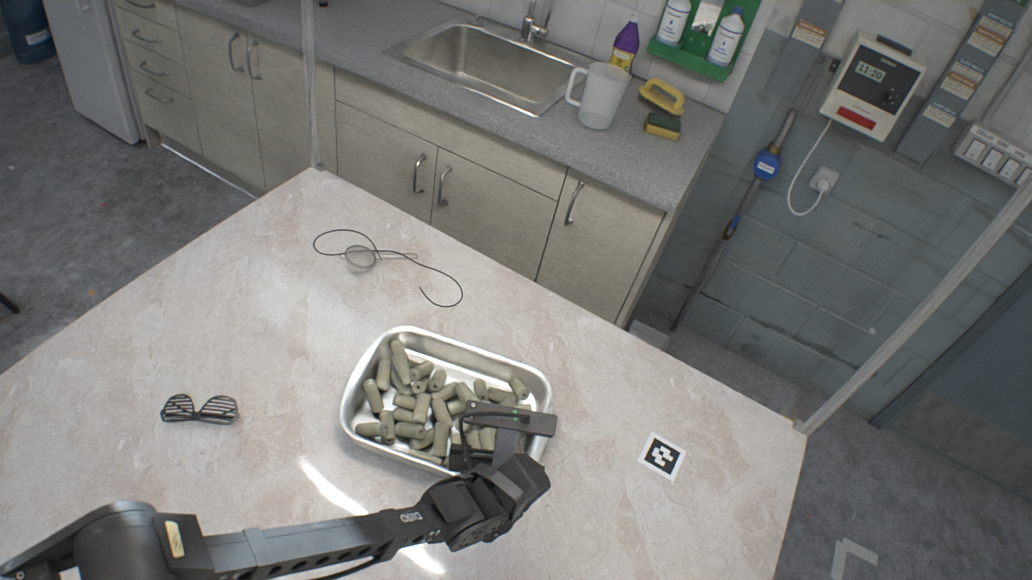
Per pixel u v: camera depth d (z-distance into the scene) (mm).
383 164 1821
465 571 877
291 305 1192
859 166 1615
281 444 973
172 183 2428
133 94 2386
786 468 1104
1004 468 1910
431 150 1684
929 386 1908
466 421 751
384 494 945
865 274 1801
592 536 951
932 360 1834
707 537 978
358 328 1181
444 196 1770
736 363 2236
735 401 1207
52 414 913
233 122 2097
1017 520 1867
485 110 1483
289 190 1449
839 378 2084
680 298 2254
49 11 2225
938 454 2056
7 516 771
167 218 2272
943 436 1988
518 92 1917
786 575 1638
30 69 2928
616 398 1165
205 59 1962
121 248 2114
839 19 1415
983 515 1870
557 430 1090
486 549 908
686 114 1675
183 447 931
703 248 2071
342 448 990
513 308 1293
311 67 1322
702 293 2190
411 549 887
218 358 1069
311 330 1157
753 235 1935
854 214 1706
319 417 1024
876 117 1411
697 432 1136
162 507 851
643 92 1643
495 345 1211
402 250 1363
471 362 1141
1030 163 1304
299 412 1023
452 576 868
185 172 2494
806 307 1986
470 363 1143
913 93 1421
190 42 1949
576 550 929
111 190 2332
